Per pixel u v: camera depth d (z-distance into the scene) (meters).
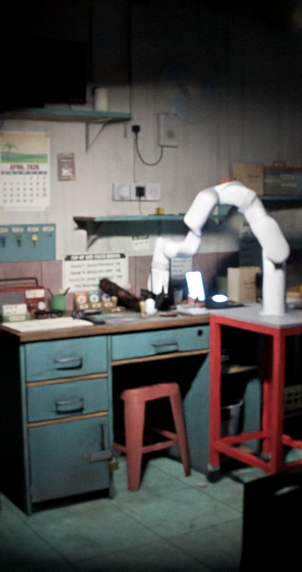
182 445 3.429
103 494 3.174
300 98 4.203
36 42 3.191
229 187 3.068
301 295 3.732
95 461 3.107
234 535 2.795
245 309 3.303
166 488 3.302
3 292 3.241
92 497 3.146
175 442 3.413
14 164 3.345
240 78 3.967
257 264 4.128
